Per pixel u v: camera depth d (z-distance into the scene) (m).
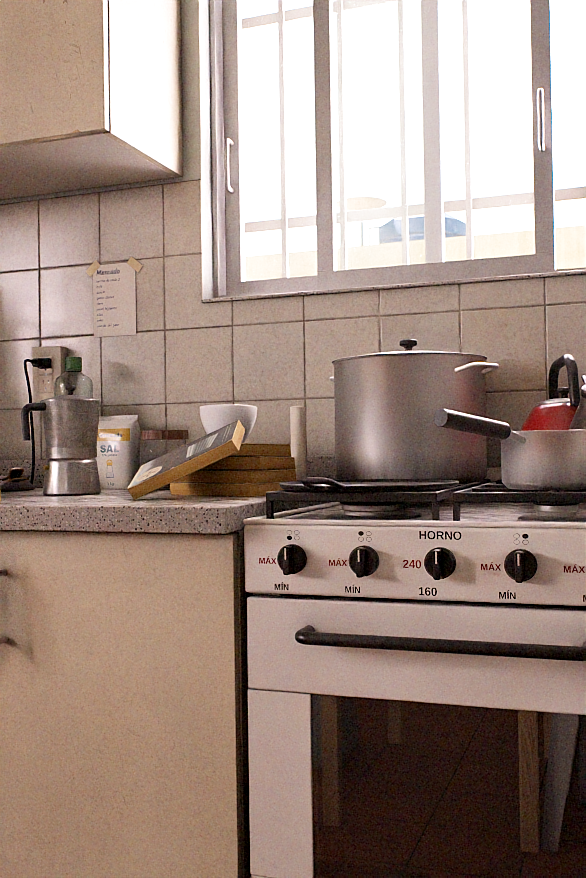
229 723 1.205
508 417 1.652
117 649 1.262
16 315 2.011
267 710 1.197
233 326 1.836
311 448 1.778
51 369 1.942
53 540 1.298
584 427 1.372
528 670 1.086
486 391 1.666
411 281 1.769
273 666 1.194
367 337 1.742
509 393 1.652
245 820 1.223
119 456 1.803
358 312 1.749
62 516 1.265
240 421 1.486
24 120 1.654
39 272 1.992
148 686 1.246
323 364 1.771
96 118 1.604
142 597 1.250
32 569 1.310
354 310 1.751
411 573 1.134
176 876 1.229
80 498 1.461
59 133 1.629
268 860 1.194
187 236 1.872
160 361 1.890
